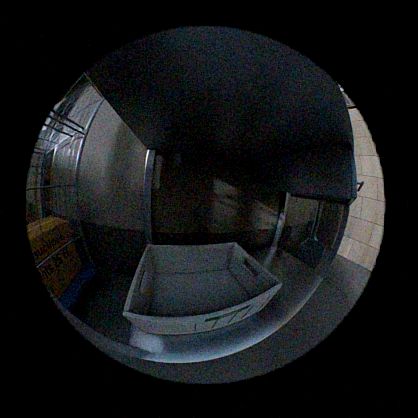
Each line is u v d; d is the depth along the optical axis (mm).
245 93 91
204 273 419
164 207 486
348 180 61
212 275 408
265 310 190
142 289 190
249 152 358
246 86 75
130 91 66
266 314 171
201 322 112
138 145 396
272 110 110
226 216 573
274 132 180
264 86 62
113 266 448
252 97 96
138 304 130
